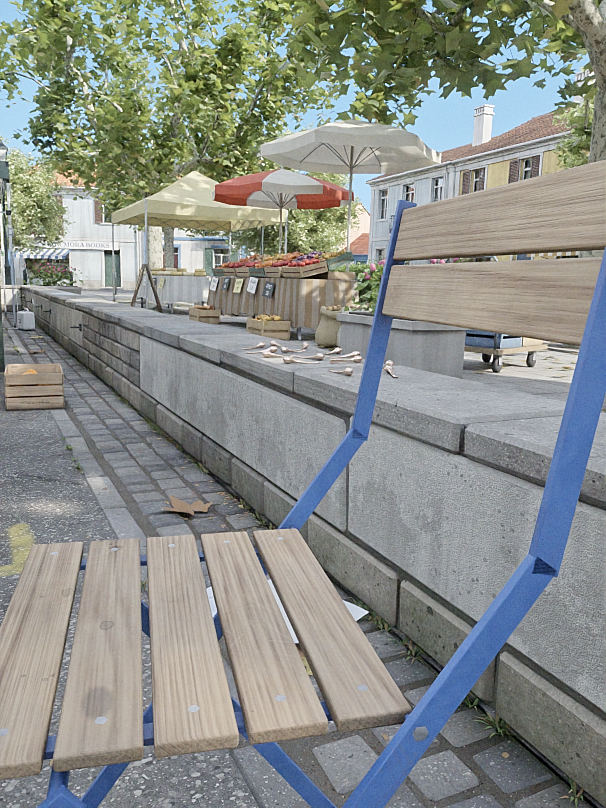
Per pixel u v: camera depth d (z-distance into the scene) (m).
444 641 1.265
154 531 1.968
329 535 1.667
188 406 2.766
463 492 1.194
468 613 1.200
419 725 0.435
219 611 0.587
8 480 2.384
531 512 1.047
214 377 2.436
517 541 1.078
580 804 0.963
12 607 0.580
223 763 1.023
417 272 0.692
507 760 1.052
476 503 1.164
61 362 5.605
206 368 2.517
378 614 1.474
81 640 0.531
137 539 0.738
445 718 0.439
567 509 0.431
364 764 1.035
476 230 0.583
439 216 0.661
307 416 1.754
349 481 1.569
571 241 0.452
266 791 0.972
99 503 2.177
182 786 0.975
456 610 1.250
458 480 1.205
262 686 0.478
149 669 1.262
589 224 0.437
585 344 0.415
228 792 0.966
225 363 2.326
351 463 1.555
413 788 0.994
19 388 3.573
